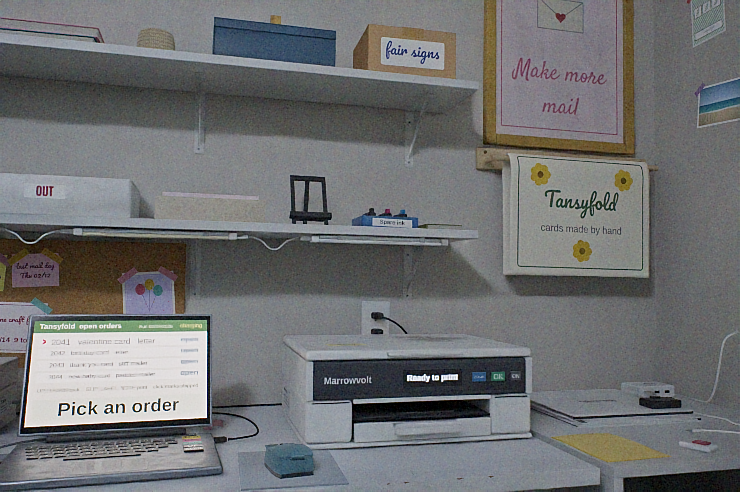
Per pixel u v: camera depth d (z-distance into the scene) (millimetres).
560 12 1726
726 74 1556
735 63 1530
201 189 1471
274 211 1512
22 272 1359
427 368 1136
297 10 1548
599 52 1752
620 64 1768
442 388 1142
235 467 986
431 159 1621
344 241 1342
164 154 1454
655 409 1374
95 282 1396
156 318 1183
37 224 1179
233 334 1475
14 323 1350
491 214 1658
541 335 1679
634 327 1754
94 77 1375
